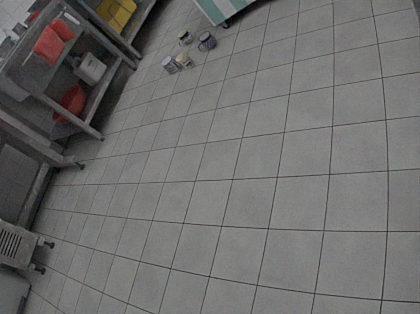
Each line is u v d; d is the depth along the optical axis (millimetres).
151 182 1579
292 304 877
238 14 1931
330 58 1273
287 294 903
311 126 1165
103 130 2233
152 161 1661
